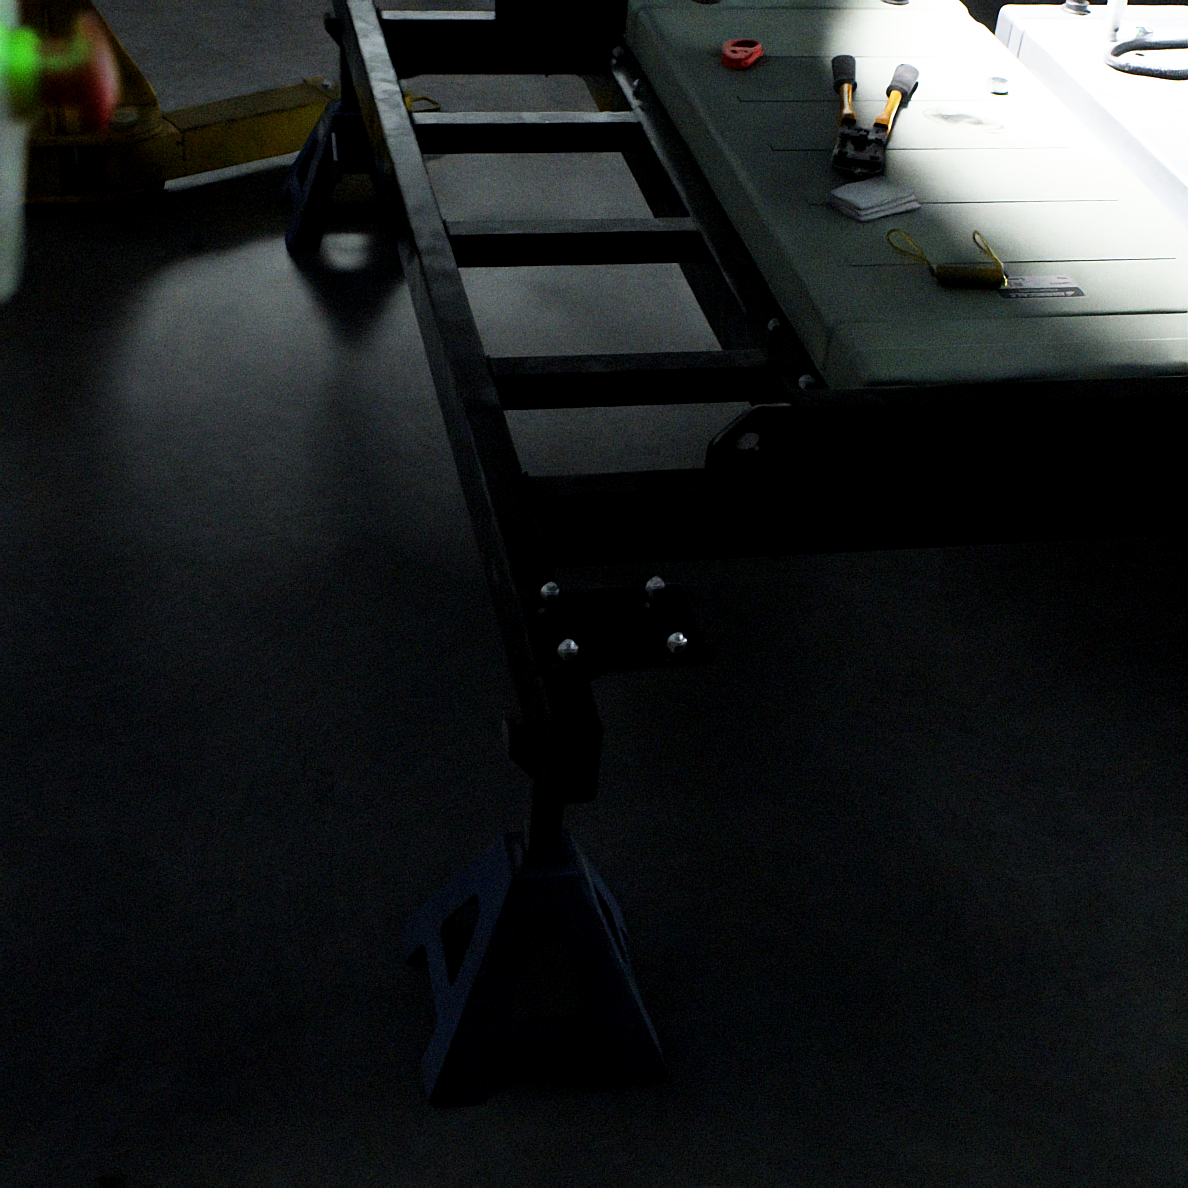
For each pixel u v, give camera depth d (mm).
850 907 2327
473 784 2459
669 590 1976
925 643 2768
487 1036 2036
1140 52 3178
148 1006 2128
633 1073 2082
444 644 2689
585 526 2143
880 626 2794
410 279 2654
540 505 2113
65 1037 2085
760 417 2124
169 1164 1962
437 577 2817
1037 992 2236
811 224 2557
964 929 2310
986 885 2374
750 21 3189
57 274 3491
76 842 2326
